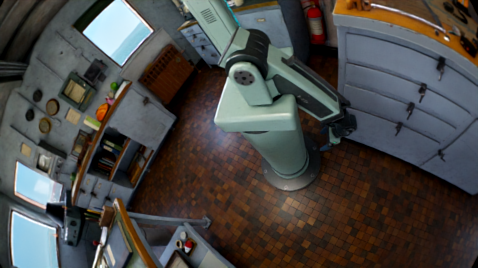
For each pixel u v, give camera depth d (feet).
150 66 6.076
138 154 7.041
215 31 1.551
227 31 1.531
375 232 2.201
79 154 4.588
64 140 4.085
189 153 5.826
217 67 7.708
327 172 3.424
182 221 3.385
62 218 3.261
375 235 2.166
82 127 4.705
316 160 3.548
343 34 1.380
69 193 4.253
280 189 3.657
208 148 5.498
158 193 5.683
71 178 4.195
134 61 5.690
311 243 2.838
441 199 1.343
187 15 5.408
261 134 1.803
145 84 6.120
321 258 2.549
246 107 1.653
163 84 6.796
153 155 6.635
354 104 2.254
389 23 0.777
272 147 2.120
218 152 5.220
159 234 4.163
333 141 2.137
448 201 1.135
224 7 1.314
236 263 3.314
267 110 1.513
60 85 3.407
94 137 4.397
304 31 4.360
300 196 3.487
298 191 3.565
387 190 2.458
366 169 2.951
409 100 1.335
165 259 3.179
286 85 1.379
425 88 0.938
